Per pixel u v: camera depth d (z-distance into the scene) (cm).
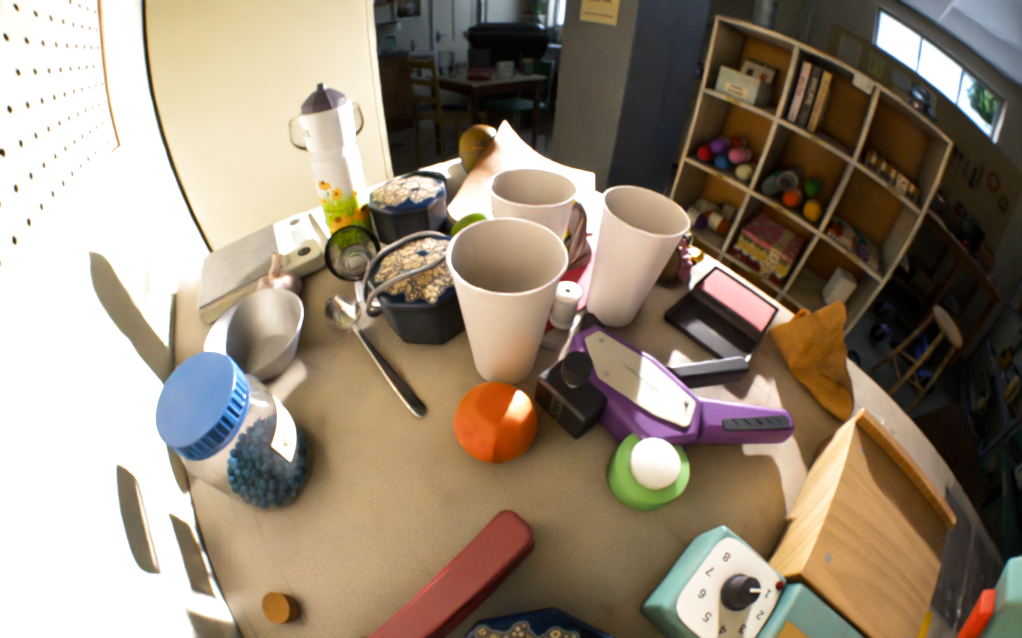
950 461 59.2
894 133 74.0
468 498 25.1
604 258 31.9
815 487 22.1
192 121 48.1
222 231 69.0
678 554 22.1
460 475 26.3
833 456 22.6
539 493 25.6
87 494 7.8
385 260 33.5
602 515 24.4
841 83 83.3
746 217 135.4
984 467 63.9
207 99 47.8
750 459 27.2
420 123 370.3
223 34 40.3
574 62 145.4
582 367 24.8
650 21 115.5
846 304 123.5
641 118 156.7
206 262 39.2
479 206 51.9
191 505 20.7
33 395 5.2
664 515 24.3
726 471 26.6
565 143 179.1
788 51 94.2
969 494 45.0
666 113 168.1
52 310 8.9
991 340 107.7
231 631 13.9
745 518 23.6
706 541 19.2
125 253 24.4
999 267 89.3
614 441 28.7
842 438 23.1
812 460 26.6
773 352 36.0
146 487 15.3
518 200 35.6
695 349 35.9
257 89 55.3
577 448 28.2
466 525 23.6
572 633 14.2
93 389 13.0
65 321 10.7
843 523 16.7
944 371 145.1
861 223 107.4
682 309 39.7
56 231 9.5
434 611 15.0
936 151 51.2
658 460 23.6
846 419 27.4
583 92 152.2
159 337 29.0
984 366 112.3
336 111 31.4
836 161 104.9
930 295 160.2
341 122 32.7
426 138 329.9
